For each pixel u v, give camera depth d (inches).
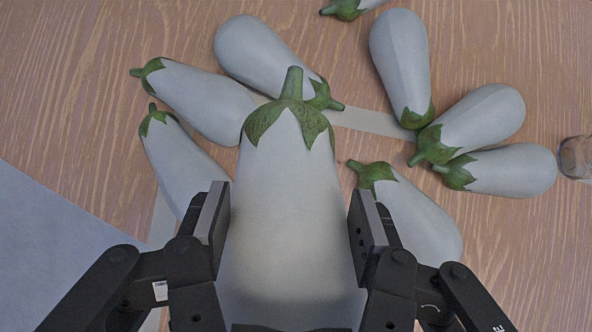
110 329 3.77
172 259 3.87
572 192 18.07
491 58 18.41
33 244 15.74
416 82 15.42
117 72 16.86
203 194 5.38
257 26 14.59
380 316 3.16
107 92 16.73
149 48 17.08
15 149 16.12
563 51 18.93
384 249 4.28
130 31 17.10
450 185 16.41
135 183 16.43
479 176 15.60
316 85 15.45
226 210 5.45
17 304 15.39
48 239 15.83
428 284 4.04
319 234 5.30
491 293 17.16
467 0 18.67
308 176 5.83
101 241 16.03
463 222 17.39
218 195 5.12
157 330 15.85
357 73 17.71
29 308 15.42
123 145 16.55
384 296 3.38
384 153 17.42
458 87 18.07
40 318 15.42
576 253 17.75
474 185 15.84
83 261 15.87
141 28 17.15
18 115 16.29
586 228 17.94
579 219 17.95
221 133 14.48
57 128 16.39
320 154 6.21
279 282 4.79
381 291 3.50
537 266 17.49
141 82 16.90
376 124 17.52
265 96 17.25
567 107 18.56
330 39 17.78
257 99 17.21
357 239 5.14
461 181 15.79
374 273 4.33
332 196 5.93
